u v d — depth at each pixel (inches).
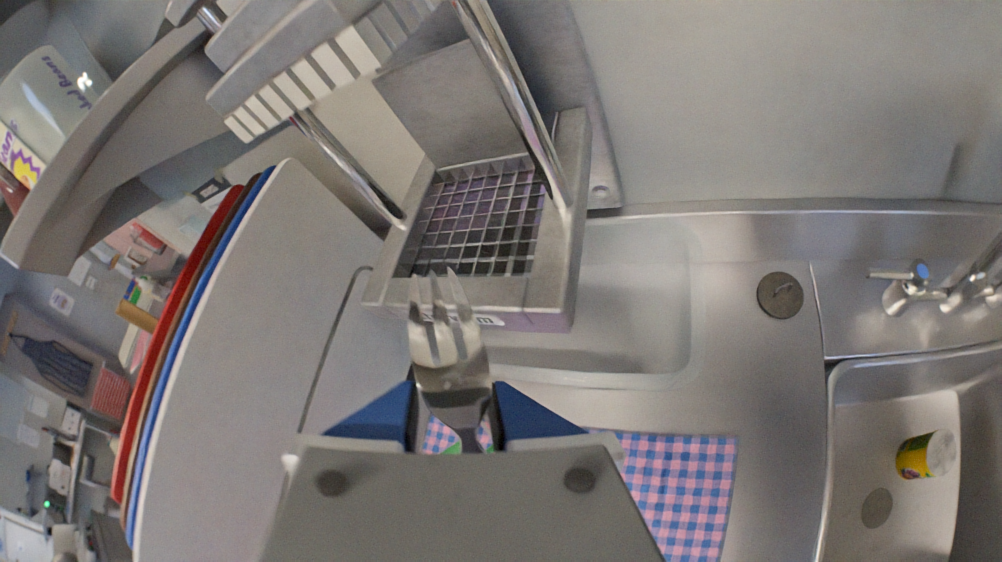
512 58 5.48
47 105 5.83
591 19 8.45
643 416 13.79
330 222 14.89
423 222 10.80
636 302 16.63
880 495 10.87
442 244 10.30
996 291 5.60
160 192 24.02
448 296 8.55
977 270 5.82
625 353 15.59
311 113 7.56
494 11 8.13
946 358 7.42
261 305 11.77
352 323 15.94
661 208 14.13
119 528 37.43
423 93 8.88
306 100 4.66
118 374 85.49
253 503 10.08
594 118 10.70
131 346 52.40
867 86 6.40
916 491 9.15
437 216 10.95
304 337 13.49
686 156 11.93
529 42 8.82
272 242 12.26
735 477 10.75
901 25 4.07
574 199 8.54
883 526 9.56
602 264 18.33
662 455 12.55
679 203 13.87
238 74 4.23
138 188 22.43
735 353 13.32
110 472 80.97
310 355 13.69
